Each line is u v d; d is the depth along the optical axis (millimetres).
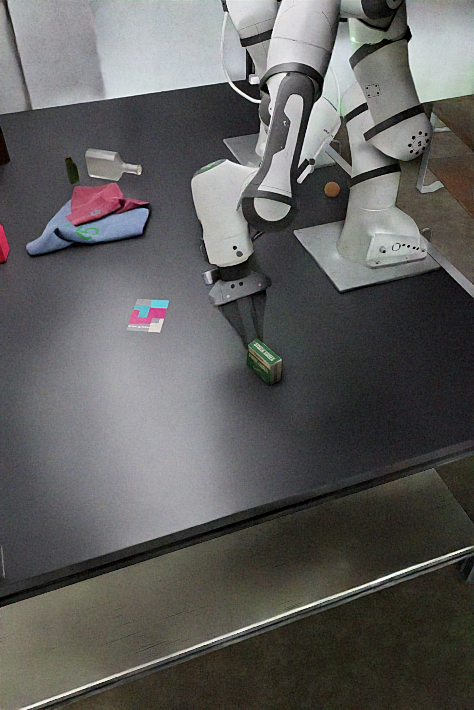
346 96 1411
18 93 2575
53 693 1318
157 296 1487
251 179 1093
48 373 1305
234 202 1151
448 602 1697
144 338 1381
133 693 1539
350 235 1541
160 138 2099
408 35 1217
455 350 1344
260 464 1133
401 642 1622
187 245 1640
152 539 1028
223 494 1088
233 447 1162
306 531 1587
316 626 1653
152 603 1456
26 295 1495
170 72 3425
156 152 2025
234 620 1426
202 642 1391
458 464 2024
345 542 1564
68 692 1321
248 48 1459
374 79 1256
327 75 3754
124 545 1020
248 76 2439
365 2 1059
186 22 3287
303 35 1039
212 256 1190
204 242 1199
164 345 1364
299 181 1441
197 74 3483
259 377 1291
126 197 1821
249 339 1375
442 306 1451
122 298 1483
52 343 1372
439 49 3898
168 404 1240
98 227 1690
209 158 1992
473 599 1702
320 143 1406
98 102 2321
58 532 1038
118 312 1446
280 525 1600
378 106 1284
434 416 1211
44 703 1317
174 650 1379
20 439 1180
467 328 1395
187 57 3405
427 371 1299
